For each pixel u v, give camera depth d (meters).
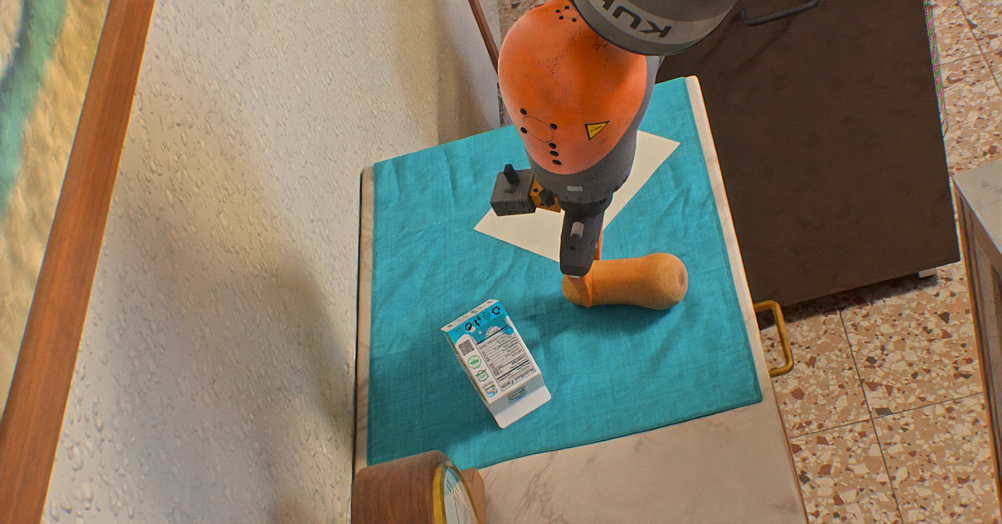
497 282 1.671
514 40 1.295
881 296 2.579
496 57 3.221
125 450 1.057
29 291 0.947
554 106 1.293
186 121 1.341
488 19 3.520
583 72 1.271
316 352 1.534
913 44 2.200
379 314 1.692
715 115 2.269
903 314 2.537
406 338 1.652
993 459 1.857
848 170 2.357
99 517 0.995
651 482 1.419
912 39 2.193
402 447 1.543
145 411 1.105
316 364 1.524
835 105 2.268
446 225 1.763
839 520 2.296
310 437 1.449
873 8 2.153
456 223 1.760
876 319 2.547
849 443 2.389
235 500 1.228
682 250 1.618
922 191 2.395
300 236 1.582
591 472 1.448
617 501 1.415
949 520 2.239
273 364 1.400
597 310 1.594
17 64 1.011
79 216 1.016
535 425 1.509
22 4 1.042
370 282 1.736
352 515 1.259
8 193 0.953
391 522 1.246
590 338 1.569
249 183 1.466
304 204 1.626
